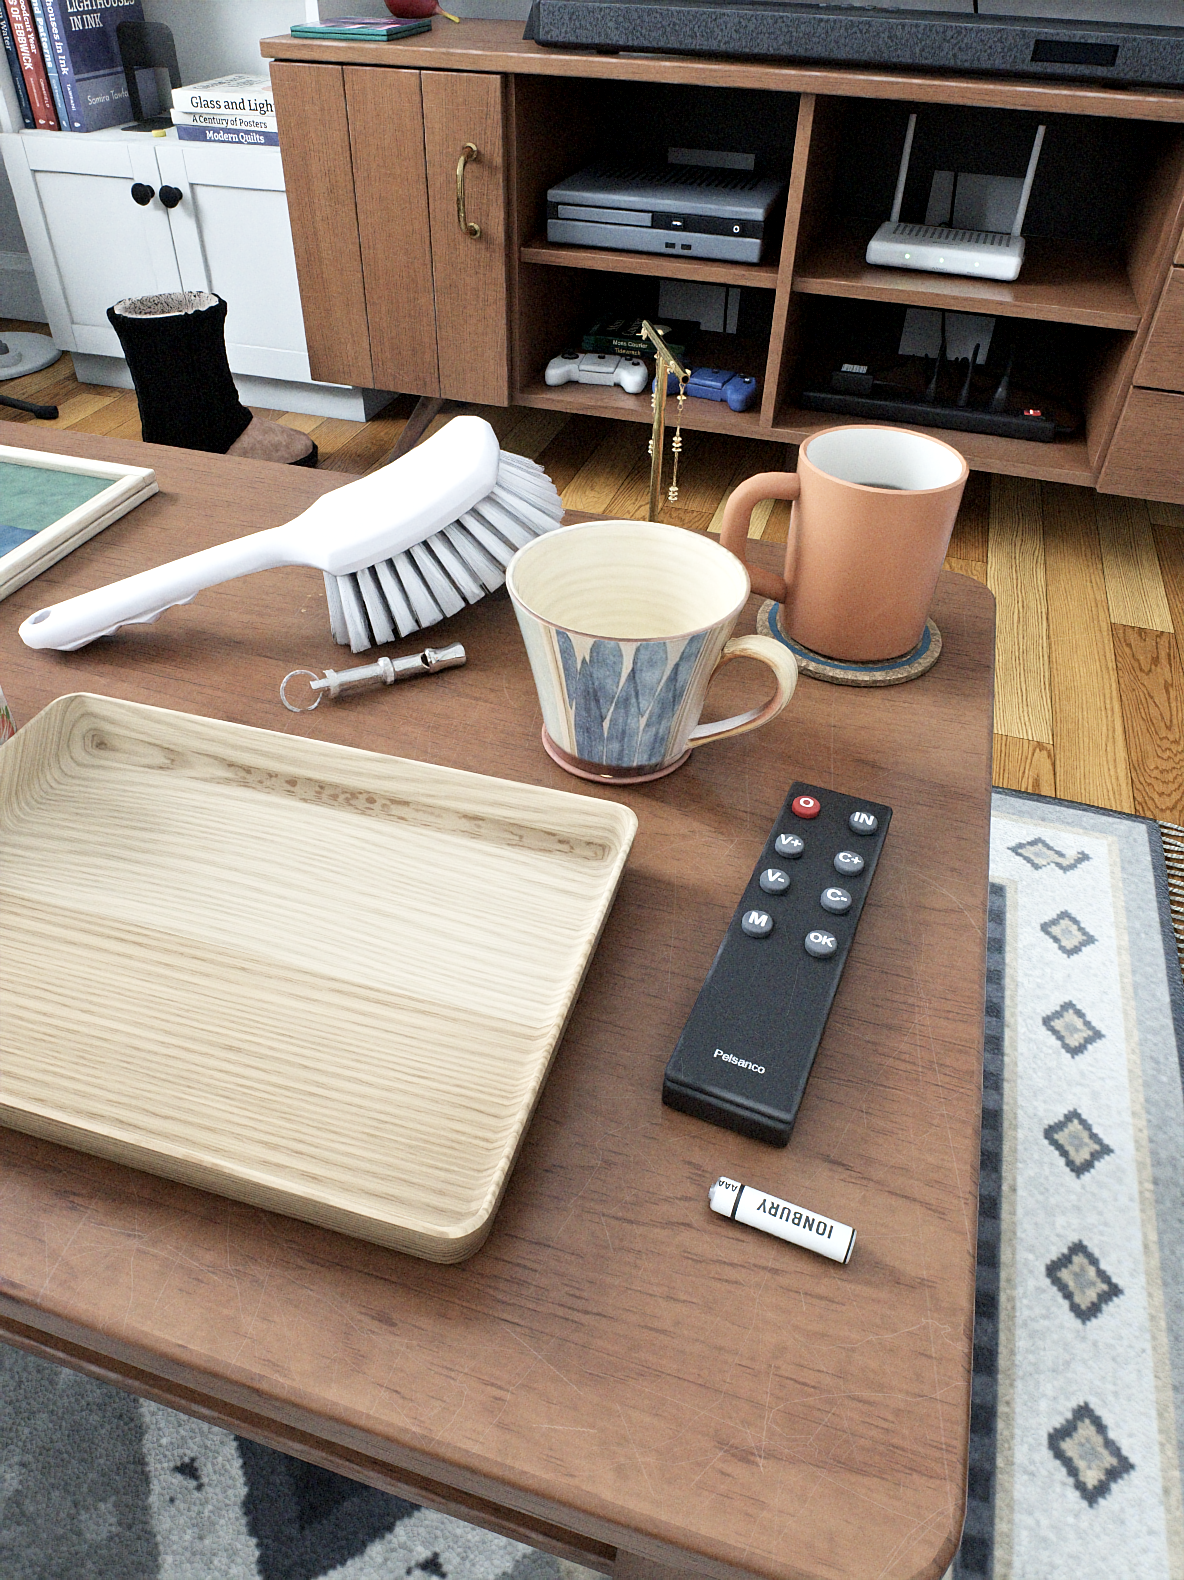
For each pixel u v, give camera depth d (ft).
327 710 1.723
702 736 1.577
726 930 1.378
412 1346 0.976
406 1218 0.968
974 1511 2.098
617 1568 1.309
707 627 1.393
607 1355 0.974
